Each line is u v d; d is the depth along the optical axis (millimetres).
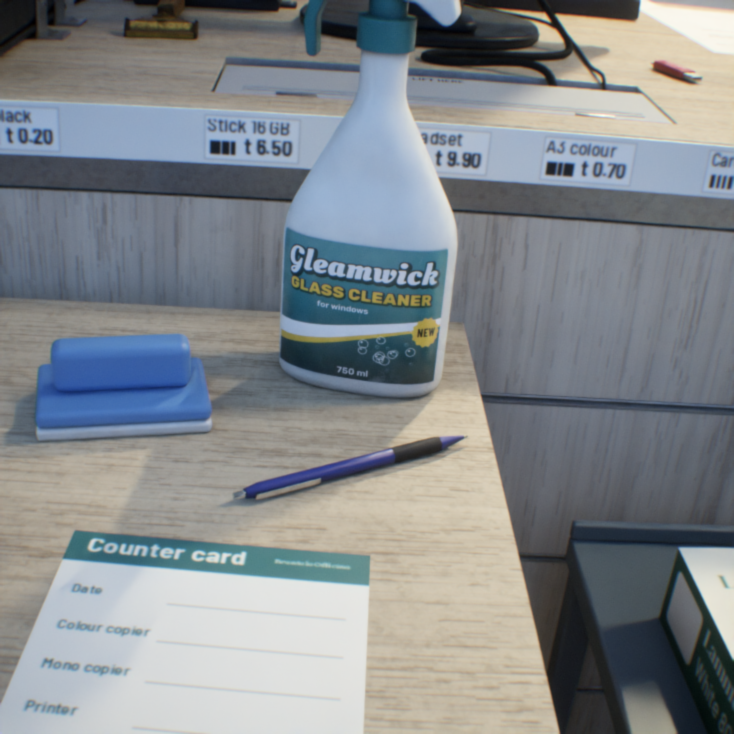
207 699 431
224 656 454
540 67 861
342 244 618
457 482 586
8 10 800
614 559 763
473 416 651
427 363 652
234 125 718
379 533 541
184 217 767
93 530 526
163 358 608
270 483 558
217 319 747
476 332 813
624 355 823
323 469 573
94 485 560
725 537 781
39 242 775
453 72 867
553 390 838
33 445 590
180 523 537
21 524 526
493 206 765
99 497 551
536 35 992
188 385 625
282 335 667
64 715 417
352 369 654
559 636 811
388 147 596
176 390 619
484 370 829
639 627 699
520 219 770
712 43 1102
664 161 732
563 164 733
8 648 449
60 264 783
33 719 414
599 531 777
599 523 778
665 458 869
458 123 723
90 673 439
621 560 763
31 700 423
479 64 879
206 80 784
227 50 884
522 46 973
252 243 777
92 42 886
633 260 786
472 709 437
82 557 506
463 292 797
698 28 1184
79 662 444
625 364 827
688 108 818
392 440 621
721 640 606
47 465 574
